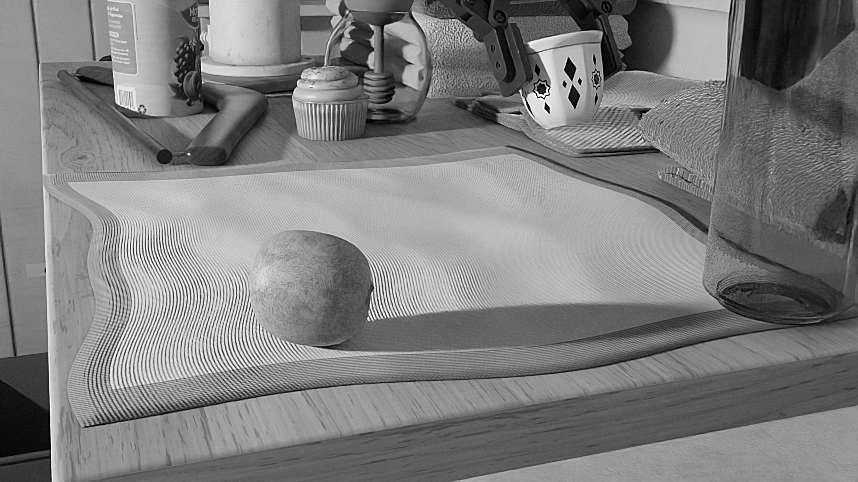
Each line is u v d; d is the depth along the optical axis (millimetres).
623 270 500
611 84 969
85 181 645
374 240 539
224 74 1013
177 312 436
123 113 861
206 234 544
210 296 455
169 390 364
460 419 353
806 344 417
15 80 1634
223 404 356
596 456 297
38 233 1718
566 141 764
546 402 365
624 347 408
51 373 381
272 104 928
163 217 572
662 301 459
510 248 530
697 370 390
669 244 541
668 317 440
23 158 1674
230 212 585
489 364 390
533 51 645
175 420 344
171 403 354
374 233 551
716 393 392
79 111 876
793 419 322
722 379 391
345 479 342
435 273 490
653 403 382
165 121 842
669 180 667
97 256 505
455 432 353
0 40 1608
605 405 374
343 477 342
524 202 618
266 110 899
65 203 599
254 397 362
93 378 373
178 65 849
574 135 785
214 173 672
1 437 1715
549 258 515
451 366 388
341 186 647
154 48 836
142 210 585
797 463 296
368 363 389
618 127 822
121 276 478
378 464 345
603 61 679
